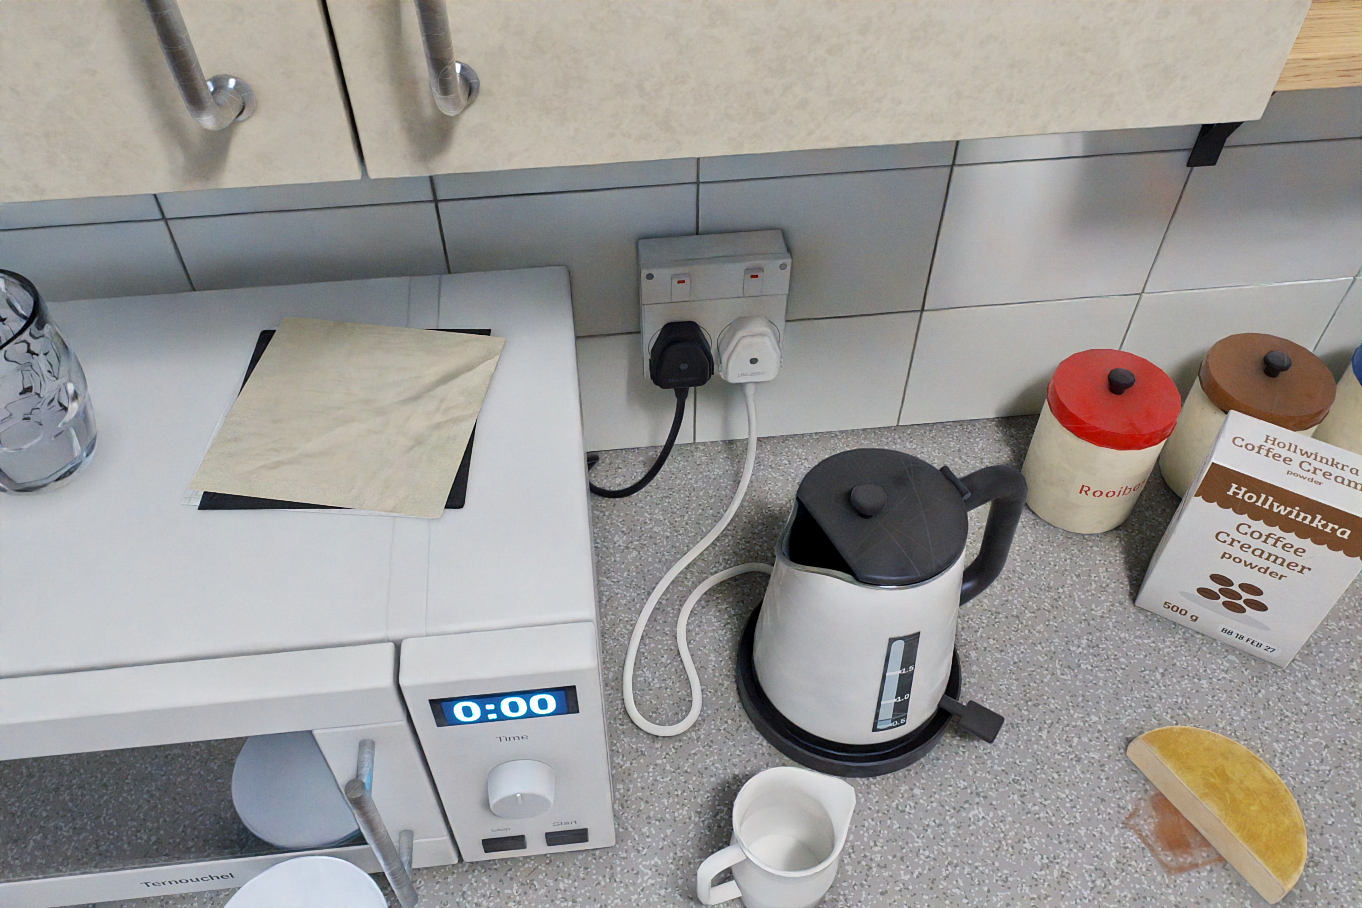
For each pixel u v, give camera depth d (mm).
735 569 978
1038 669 927
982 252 956
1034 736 886
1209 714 898
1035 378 1080
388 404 753
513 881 812
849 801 747
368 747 655
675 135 500
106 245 857
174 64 406
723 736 888
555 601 650
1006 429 1108
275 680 619
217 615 645
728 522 1027
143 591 657
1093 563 998
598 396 1035
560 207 875
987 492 792
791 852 820
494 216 875
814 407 1077
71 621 643
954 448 1092
